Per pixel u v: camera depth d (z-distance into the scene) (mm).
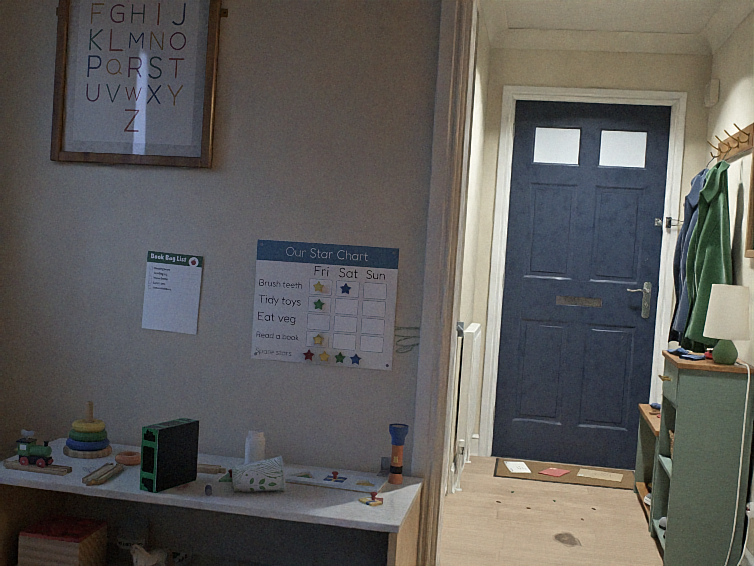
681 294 4428
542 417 5106
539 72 5034
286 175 2261
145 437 1935
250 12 2262
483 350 5145
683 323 4345
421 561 2220
